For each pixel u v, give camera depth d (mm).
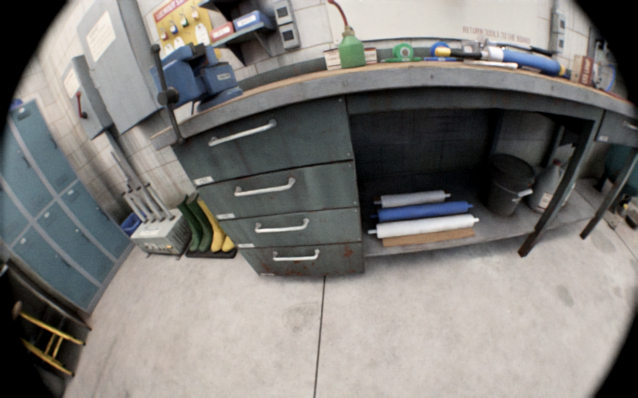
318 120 426
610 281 376
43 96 597
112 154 1193
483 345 539
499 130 859
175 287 1080
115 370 597
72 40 470
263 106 370
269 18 658
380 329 724
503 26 515
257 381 624
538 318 505
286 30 683
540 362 376
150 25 609
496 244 860
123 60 606
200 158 509
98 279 1080
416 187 1072
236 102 363
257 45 772
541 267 660
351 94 383
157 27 622
